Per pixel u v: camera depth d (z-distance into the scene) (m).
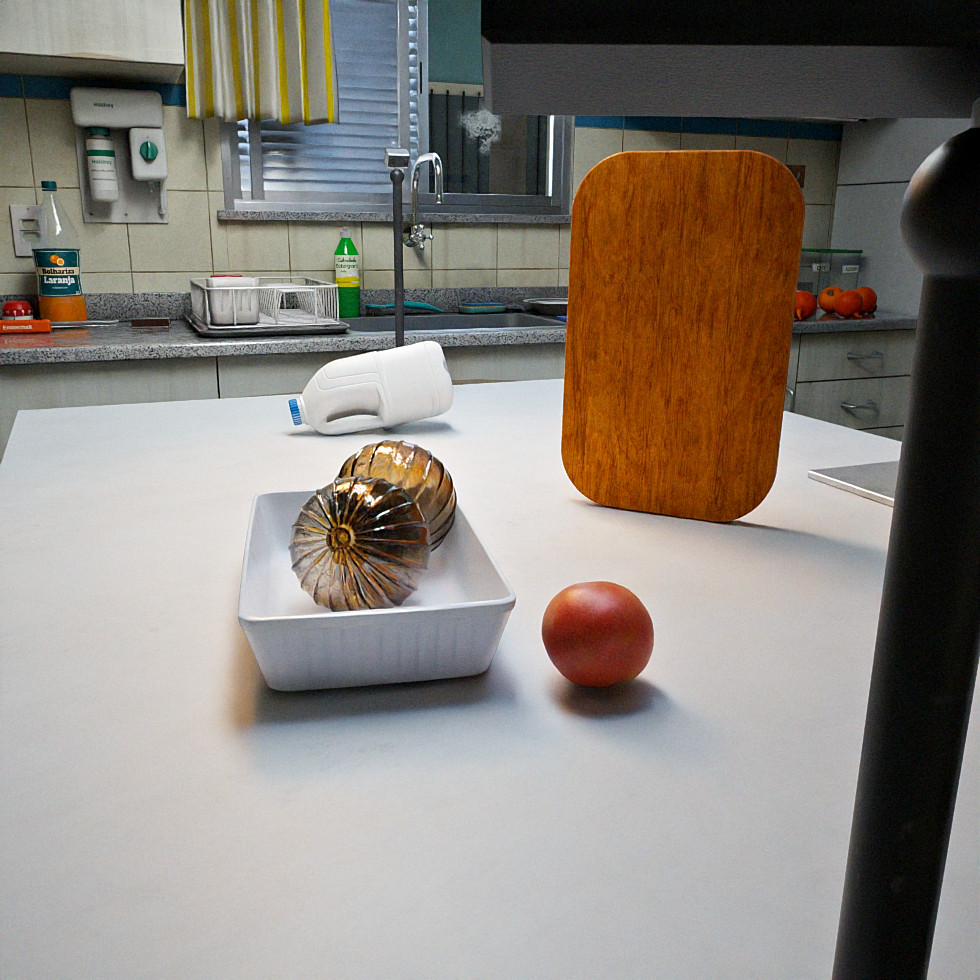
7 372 1.872
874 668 0.181
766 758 0.595
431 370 1.486
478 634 0.669
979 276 0.152
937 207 0.151
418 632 0.656
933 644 0.170
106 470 1.272
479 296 2.729
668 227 1.015
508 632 0.776
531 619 0.802
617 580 0.893
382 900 0.466
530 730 0.625
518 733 0.621
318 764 0.583
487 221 2.665
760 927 0.451
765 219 0.972
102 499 1.139
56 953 0.431
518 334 2.232
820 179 3.084
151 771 0.574
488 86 0.152
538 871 0.488
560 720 0.638
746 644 0.758
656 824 0.528
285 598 0.817
